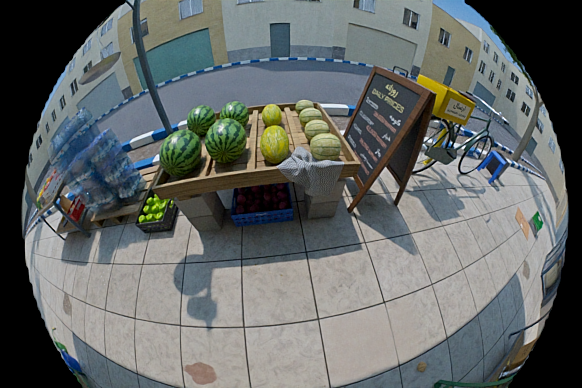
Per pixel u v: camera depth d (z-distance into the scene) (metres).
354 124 1.084
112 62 0.280
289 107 1.216
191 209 0.903
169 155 0.630
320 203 1.041
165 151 0.623
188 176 0.793
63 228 0.804
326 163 0.743
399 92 0.665
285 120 1.126
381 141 0.856
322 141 0.738
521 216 1.203
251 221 1.133
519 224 1.121
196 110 0.881
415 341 0.694
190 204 0.867
